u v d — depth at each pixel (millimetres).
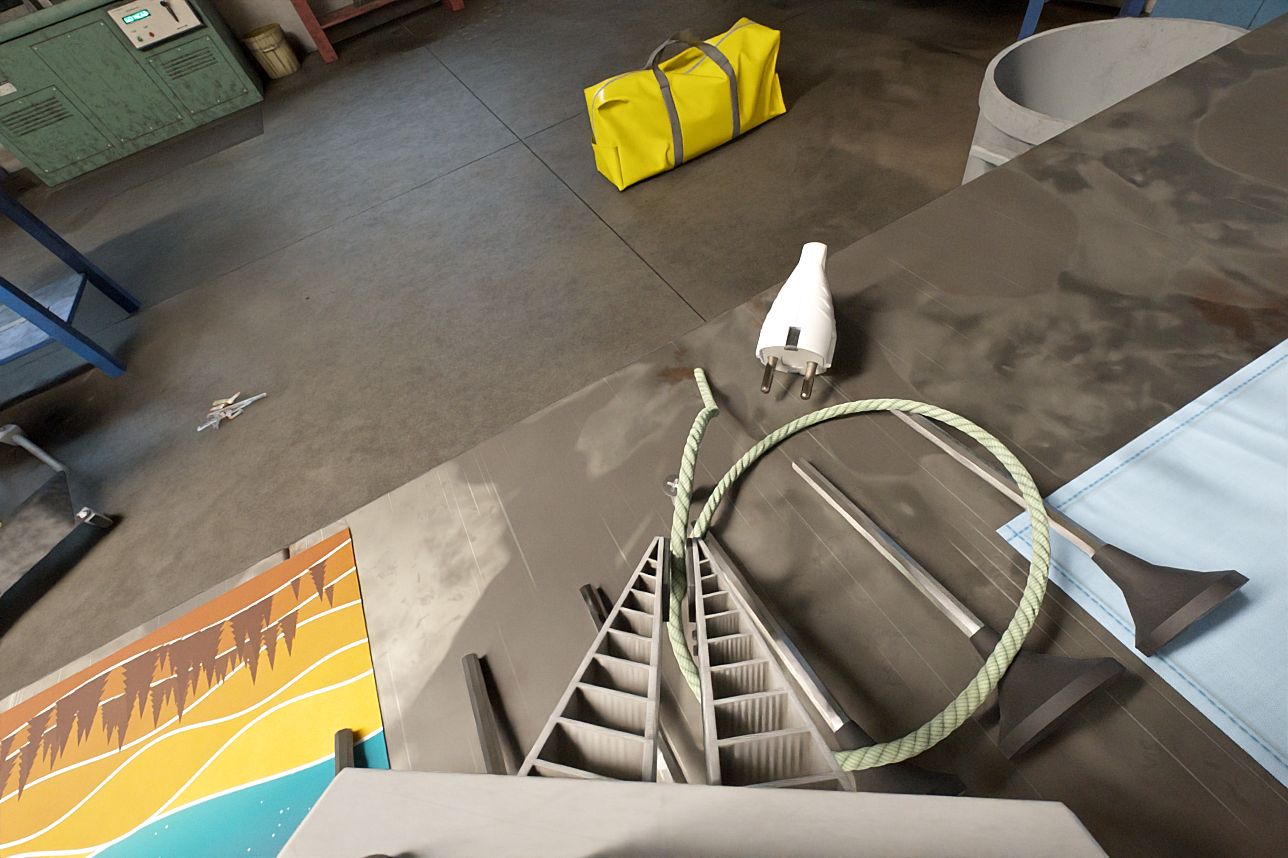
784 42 2647
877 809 56
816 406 262
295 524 1426
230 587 270
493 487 273
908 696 183
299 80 4060
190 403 1852
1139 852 150
